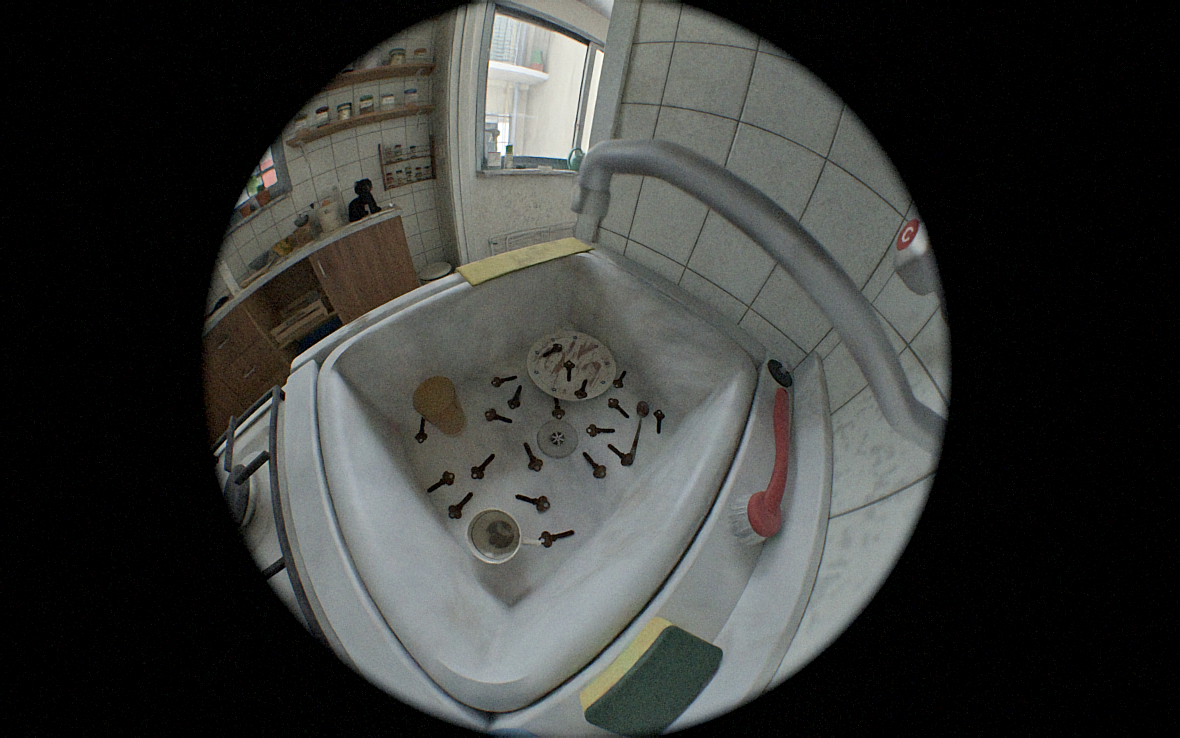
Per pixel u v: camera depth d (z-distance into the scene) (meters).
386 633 0.054
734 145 0.200
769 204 0.050
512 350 0.476
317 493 0.101
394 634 0.059
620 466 0.350
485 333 0.390
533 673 0.062
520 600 0.196
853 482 0.087
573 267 0.456
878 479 0.062
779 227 0.051
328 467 0.120
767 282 0.290
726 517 0.149
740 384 0.263
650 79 0.194
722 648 0.062
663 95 0.207
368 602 0.066
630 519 0.212
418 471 0.288
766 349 0.344
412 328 0.273
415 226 1.124
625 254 0.481
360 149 0.527
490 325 0.388
